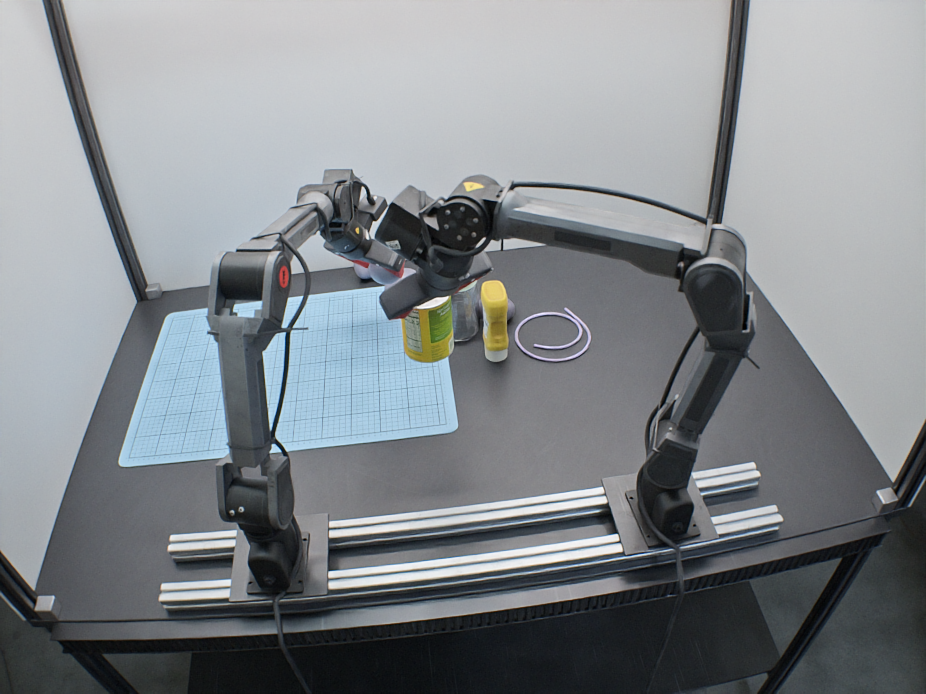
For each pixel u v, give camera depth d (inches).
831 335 45.94
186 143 52.67
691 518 37.30
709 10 50.56
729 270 26.14
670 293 56.42
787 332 51.76
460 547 38.77
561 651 58.55
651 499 36.38
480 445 44.74
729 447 43.21
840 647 64.05
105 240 54.02
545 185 29.79
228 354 31.04
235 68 49.51
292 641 35.78
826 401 45.70
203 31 47.29
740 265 26.91
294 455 44.81
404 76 51.80
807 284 48.48
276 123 52.81
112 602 36.16
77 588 36.82
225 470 33.06
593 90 54.19
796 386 47.08
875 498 38.21
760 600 69.82
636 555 37.06
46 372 42.43
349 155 55.37
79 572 37.72
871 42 35.58
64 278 46.25
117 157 52.38
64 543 39.40
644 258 28.02
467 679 56.99
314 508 41.37
